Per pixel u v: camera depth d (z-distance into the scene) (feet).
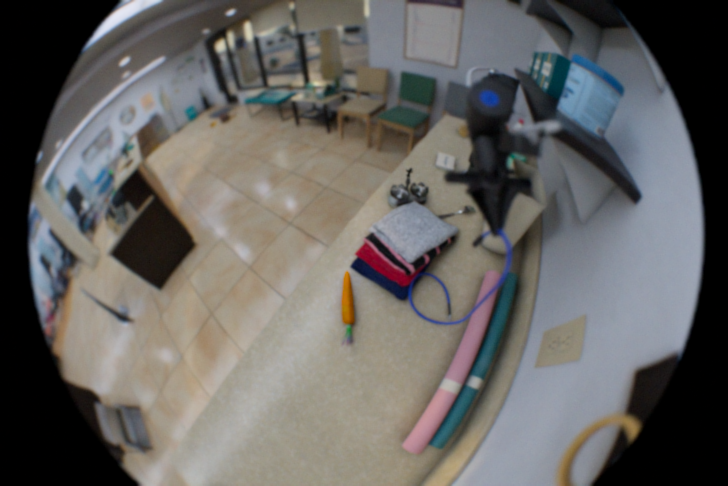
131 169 2.661
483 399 1.079
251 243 5.587
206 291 4.682
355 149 8.033
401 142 8.309
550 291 1.133
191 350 3.663
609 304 0.481
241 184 7.165
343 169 7.292
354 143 8.310
